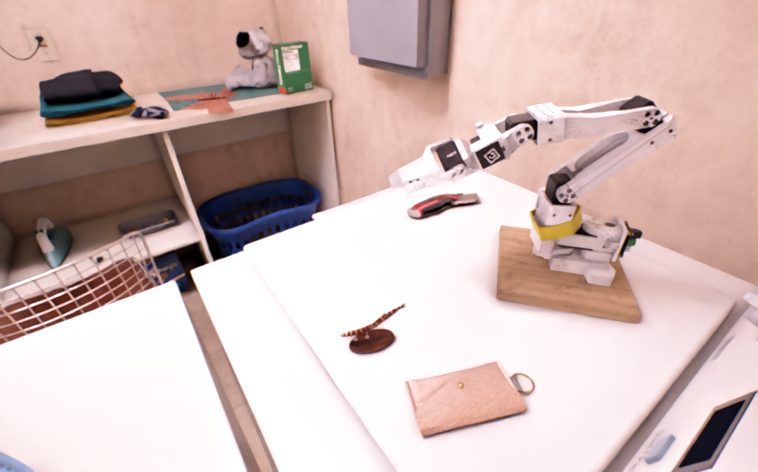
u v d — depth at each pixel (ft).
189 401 1.353
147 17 5.289
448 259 1.919
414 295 1.700
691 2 2.021
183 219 5.883
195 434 1.251
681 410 1.137
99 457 1.196
